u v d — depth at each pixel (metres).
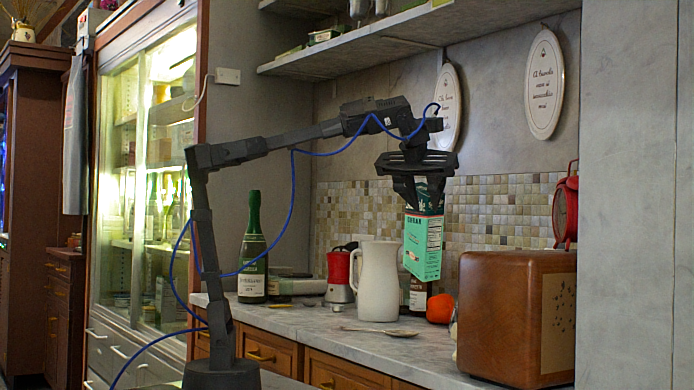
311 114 2.437
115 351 2.831
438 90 1.849
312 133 1.146
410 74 1.983
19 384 4.448
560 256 1.074
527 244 1.591
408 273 1.874
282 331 1.631
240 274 1.968
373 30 1.723
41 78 4.357
